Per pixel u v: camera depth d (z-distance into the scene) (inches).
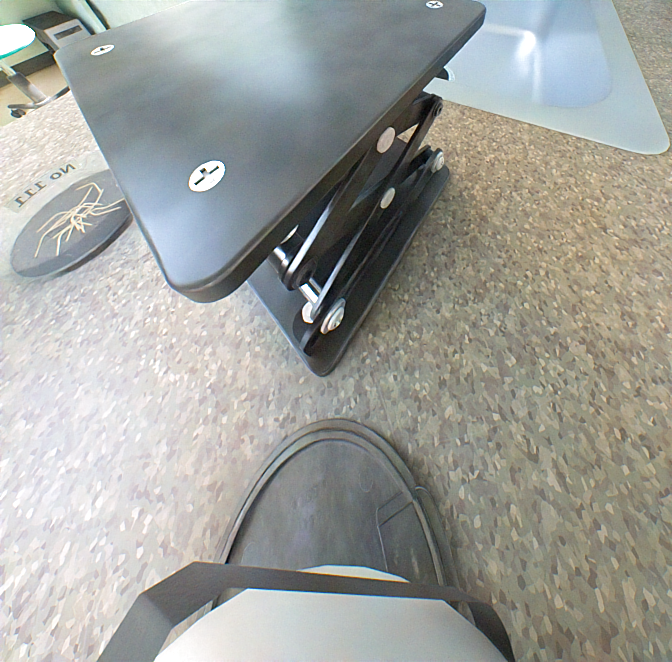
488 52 19.93
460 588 2.63
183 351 4.06
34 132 7.87
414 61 2.64
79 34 70.58
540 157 6.21
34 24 68.55
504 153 6.35
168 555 2.85
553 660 2.37
